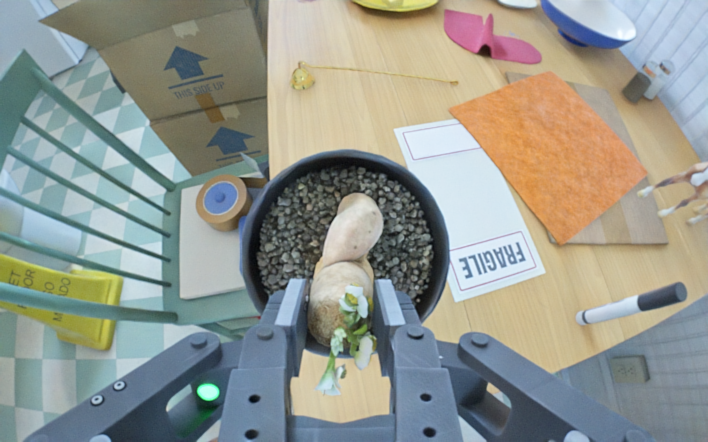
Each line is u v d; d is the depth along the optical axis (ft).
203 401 0.245
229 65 2.507
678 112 1.444
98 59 5.591
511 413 0.213
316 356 0.928
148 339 3.133
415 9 1.761
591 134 1.306
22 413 2.492
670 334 1.670
